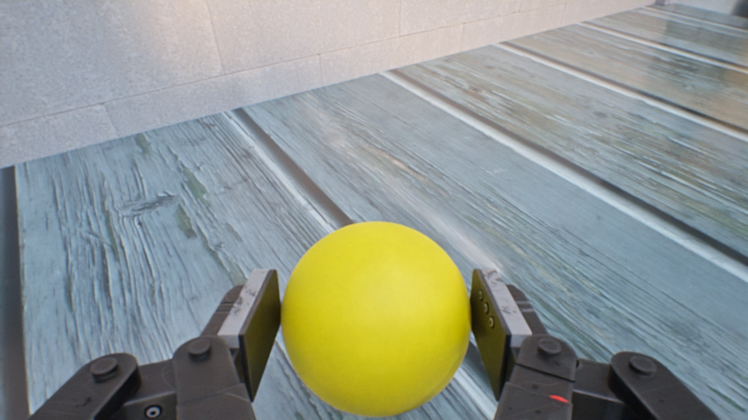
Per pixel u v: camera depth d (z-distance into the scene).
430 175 0.340
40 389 0.199
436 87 0.473
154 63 0.364
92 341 0.220
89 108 0.355
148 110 0.382
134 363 0.093
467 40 0.559
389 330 0.115
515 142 0.382
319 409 0.194
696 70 0.522
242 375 0.108
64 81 0.335
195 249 0.272
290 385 0.202
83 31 0.325
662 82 0.492
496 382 0.113
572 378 0.089
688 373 0.209
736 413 0.194
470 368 0.210
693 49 0.582
